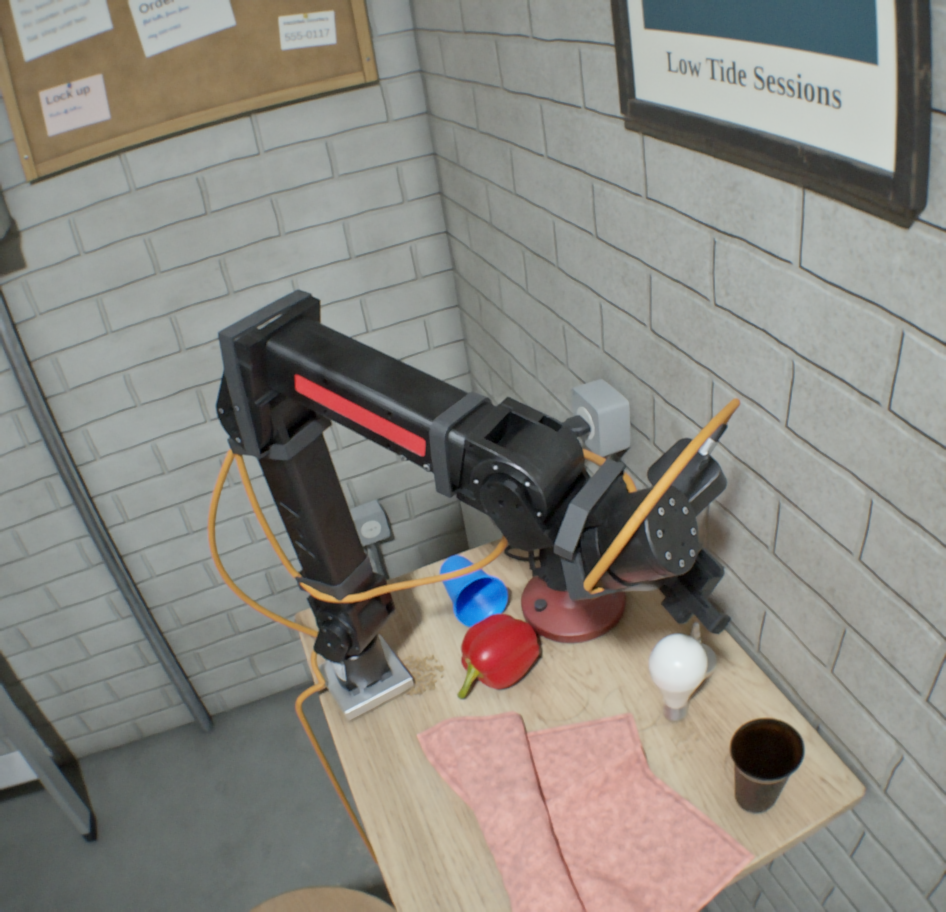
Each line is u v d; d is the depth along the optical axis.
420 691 0.875
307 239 1.338
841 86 0.457
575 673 0.871
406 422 0.562
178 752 1.708
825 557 0.670
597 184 0.844
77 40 1.007
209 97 1.141
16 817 1.551
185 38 1.076
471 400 0.569
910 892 0.642
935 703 0.566
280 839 1.499
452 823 0.732
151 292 1.272
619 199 0.811
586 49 0.756
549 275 1.057
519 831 0.686
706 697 0.816
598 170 0.831
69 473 1.321
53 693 1.581
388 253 1.410
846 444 0.598
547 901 0.621
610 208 0.837
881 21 0.399
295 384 0.606
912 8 0.362
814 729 0.756
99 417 1.340
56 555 1.431
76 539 1.434
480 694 0.864
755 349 0.677
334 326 1.440
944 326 0.460
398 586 0.783
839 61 0.449
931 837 0.598
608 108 0.763
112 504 1.431
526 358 1.254
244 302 1.349
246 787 1.615
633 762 0.732
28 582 1.432
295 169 1.268
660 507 0.513
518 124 0.979
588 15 0.726
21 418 1.277
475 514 1.577
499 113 1.022
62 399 1.294
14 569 1.406
